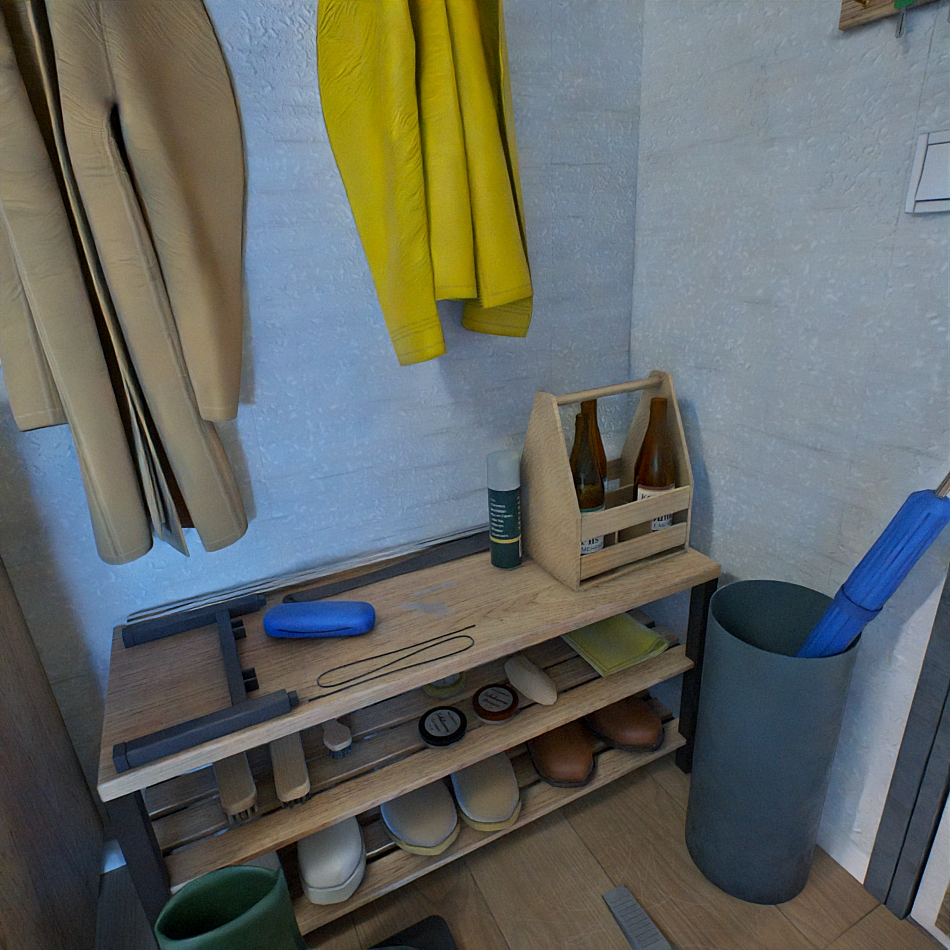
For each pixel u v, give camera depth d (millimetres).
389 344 978
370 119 844
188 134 732
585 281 1104
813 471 892
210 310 728
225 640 841
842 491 858
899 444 776
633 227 1114
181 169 711
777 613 948
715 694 867
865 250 764
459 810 1006
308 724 738
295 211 858
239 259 816
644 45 1010
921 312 722
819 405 863
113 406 730
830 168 782
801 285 850
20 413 676
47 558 854
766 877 909
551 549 980
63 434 816
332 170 863
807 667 767
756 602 950
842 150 764
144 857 700
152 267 681
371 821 1102
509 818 972
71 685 922
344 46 818
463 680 1031
